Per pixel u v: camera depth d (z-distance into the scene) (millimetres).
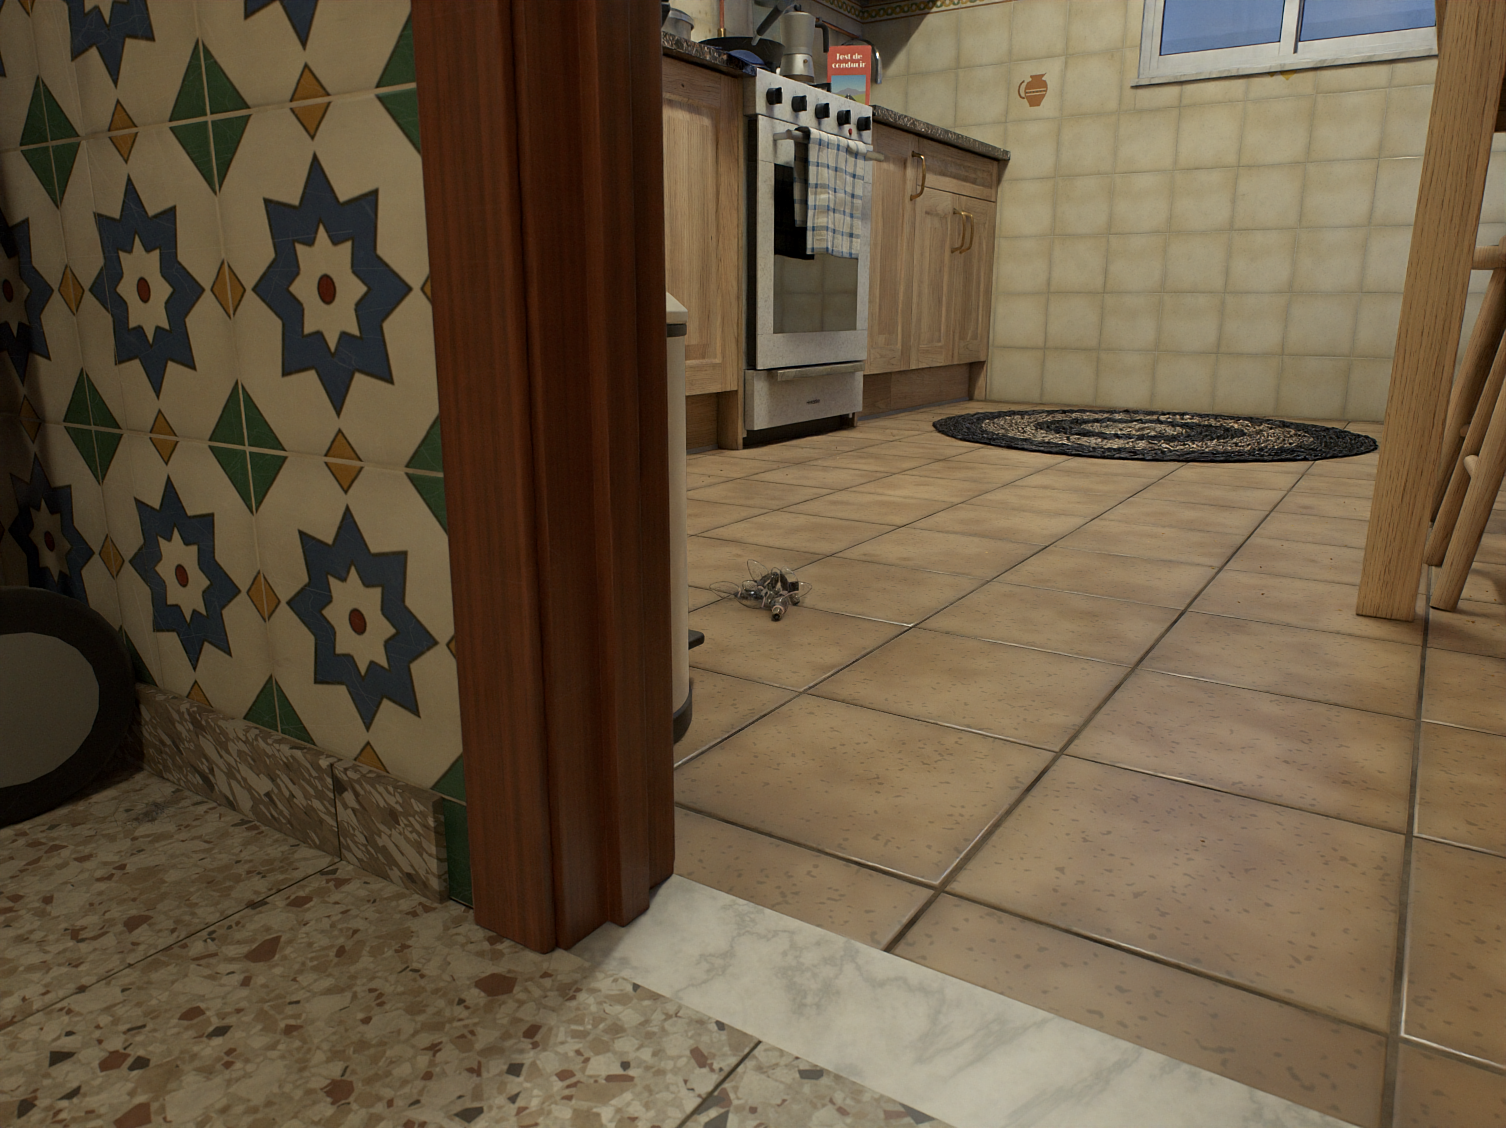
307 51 566
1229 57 3373
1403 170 3161
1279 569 1471
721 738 894
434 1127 471
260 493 676
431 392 567
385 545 616
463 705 586
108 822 744
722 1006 553
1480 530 1254
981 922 629
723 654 1105
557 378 529
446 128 504
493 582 551
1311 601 1314
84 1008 549
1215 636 1174
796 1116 479
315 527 650
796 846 717
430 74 503
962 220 3598
